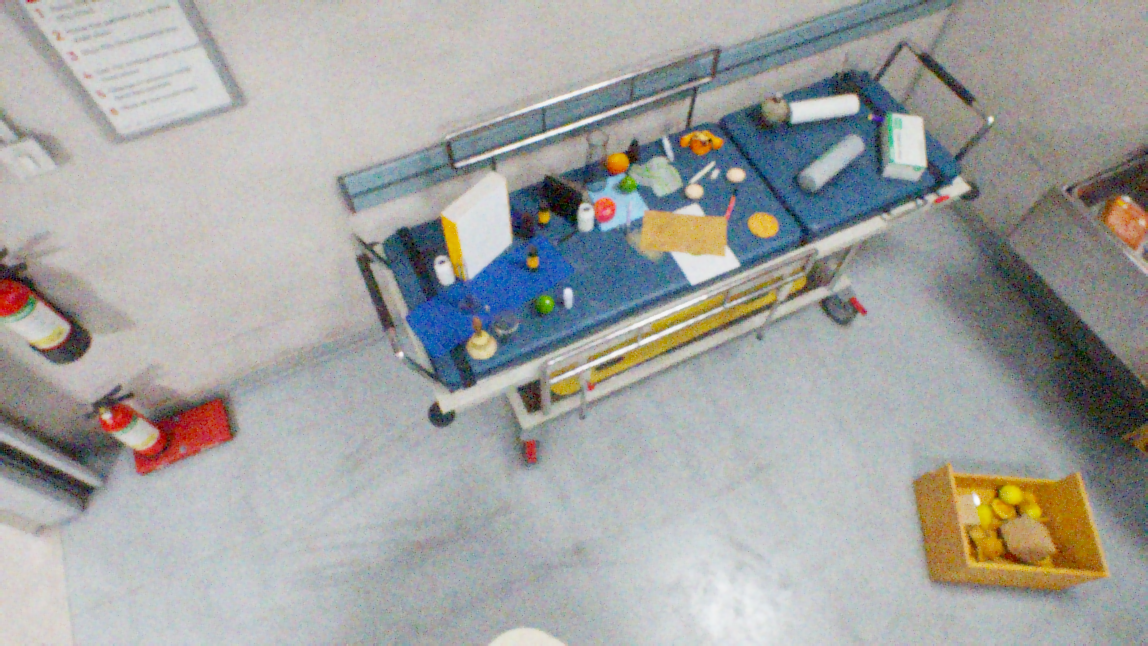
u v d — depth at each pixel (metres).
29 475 2.259
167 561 2.403
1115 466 2.600
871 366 2.800
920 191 2.267
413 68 1.892
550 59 2.080
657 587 2.373
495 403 2.707
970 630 2.313
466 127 2.008
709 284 2.125
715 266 2.090
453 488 2.539
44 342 1.912
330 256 2.345
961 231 3.144
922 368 2.797
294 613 2.323
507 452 2.608
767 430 2.660
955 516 2.259
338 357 2.802
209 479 2.548
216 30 1.577
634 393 2.733
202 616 2.317
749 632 2.305
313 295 2.469
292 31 1.658
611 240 2.135
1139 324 2.019
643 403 2.712
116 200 1.813
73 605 2.331
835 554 2.432
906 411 2.704
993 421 2.686
